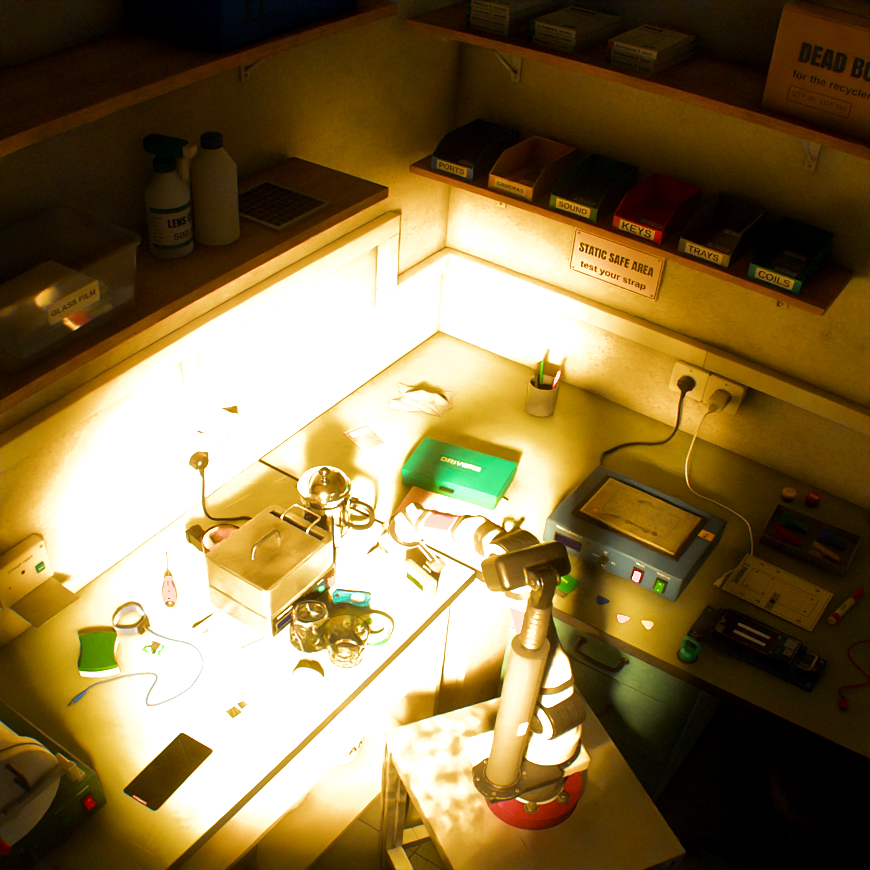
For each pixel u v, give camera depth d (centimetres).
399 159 223.5
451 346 269.8
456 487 221.3
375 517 219.0
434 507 222.0
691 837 236.3
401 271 246.0
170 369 192.4
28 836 145.8
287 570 185.1
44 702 176.0
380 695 224.2
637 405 252.0
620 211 205.1
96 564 198.9
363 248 222.2
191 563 205.2
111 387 176.1
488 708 200.5
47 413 167.3
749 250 203.4
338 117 199.1
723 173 205.4
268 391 222.8
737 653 193.9
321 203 176.4
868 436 219.5
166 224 156.2
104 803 160.4
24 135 114.8
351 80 196.8
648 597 205.4
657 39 183.5
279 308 212.5
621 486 218.1
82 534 191.5
